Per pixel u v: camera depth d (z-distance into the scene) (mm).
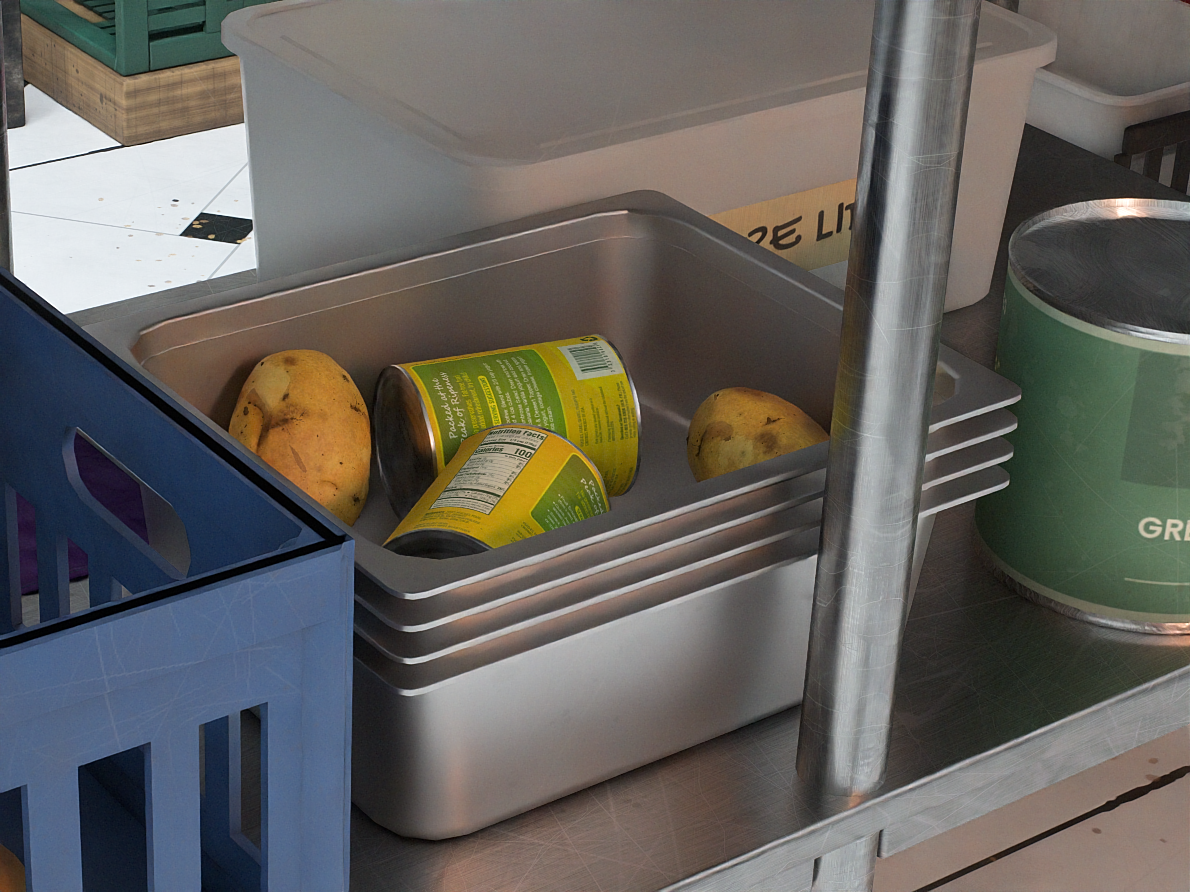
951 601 1318
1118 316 1251
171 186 2702
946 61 1021
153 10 2921
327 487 1215
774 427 1244
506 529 1124
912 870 1776
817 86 1466
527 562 1052
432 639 1048
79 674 885
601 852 1126
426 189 1389
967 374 1211
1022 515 1312
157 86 2776
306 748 963
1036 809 1843
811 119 1447
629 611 1101
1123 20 2266
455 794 1111
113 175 2719
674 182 1418
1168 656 1284
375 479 1305
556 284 1347
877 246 1057
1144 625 1300
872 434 1092
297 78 1446
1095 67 2296
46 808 904
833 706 1152
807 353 1290
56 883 920
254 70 1497
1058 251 1314
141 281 2504
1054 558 1304
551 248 1340
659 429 1365
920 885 1762
